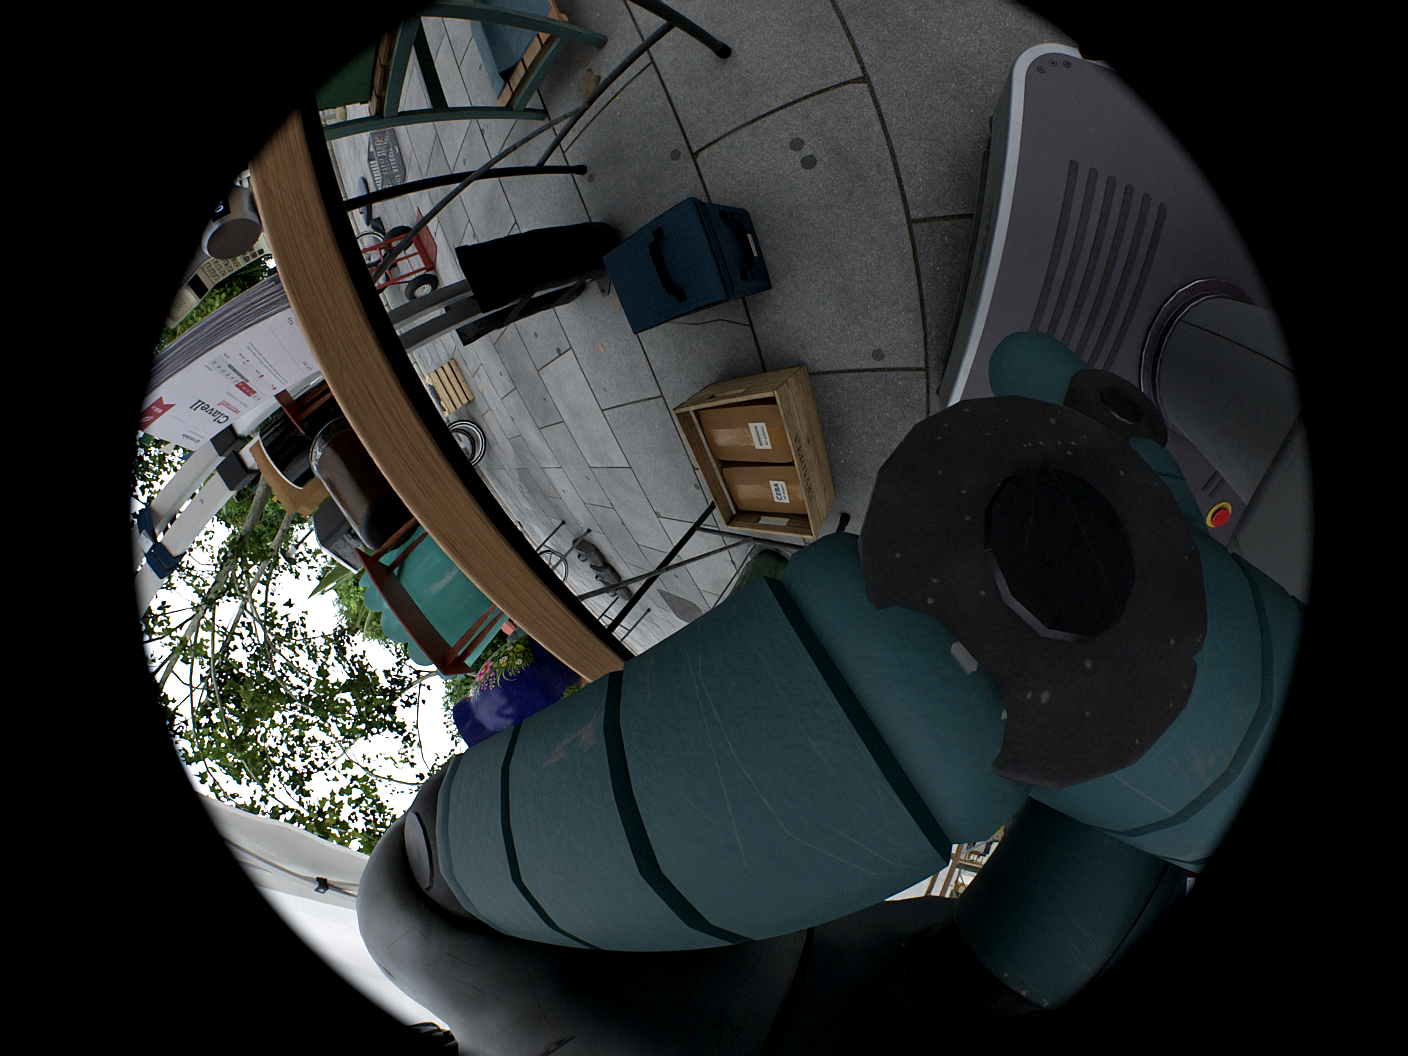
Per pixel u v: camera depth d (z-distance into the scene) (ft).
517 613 0.495
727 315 2.244
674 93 0.967
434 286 3.908
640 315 1.872
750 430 2.387
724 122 1.083
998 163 0.406
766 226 1.583
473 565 0.423
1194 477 0.408
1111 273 0.359
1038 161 0.289
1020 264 0.571
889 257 1.368
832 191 1.224
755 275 1.674
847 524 2.957
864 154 0.963
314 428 0.472
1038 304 0.614
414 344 1.328
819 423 2.461
